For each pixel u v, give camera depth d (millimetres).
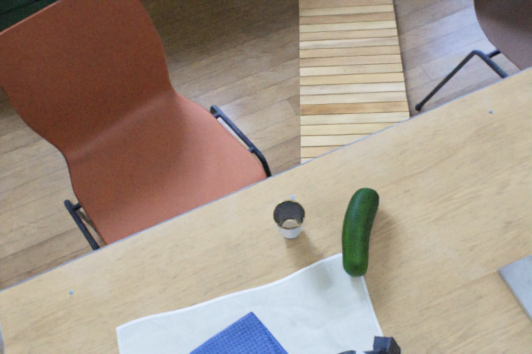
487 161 867
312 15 2063
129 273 824
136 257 837
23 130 1937
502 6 1432
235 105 1904
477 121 909
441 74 1888
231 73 1986
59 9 1112
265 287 790
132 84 1310
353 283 780
